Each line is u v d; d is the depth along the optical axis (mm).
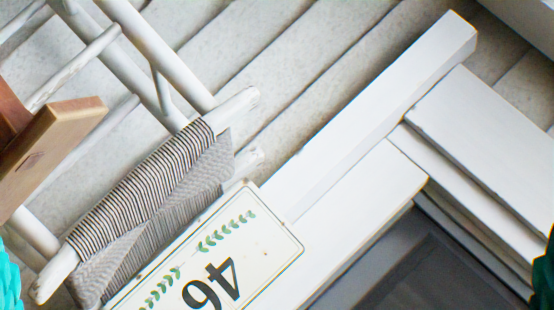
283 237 2053
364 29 2244
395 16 2233
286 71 2229
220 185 2034
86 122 1386
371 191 2121
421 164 2127
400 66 2134
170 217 1989
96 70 2276
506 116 2120
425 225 2125
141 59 2279
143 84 2139
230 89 2223
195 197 1999
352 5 2259
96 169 2208
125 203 1813
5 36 2242
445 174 2115
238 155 2173
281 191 2079
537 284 102
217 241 2046
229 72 2248
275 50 2240
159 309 2021
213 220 2052
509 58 2186
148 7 2306
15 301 107
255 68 2232
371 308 2084
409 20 2231
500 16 2190
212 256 2041
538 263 102
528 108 2143
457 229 2109
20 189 1428
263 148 2175
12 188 1409
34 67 2299
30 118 1390
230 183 2059
